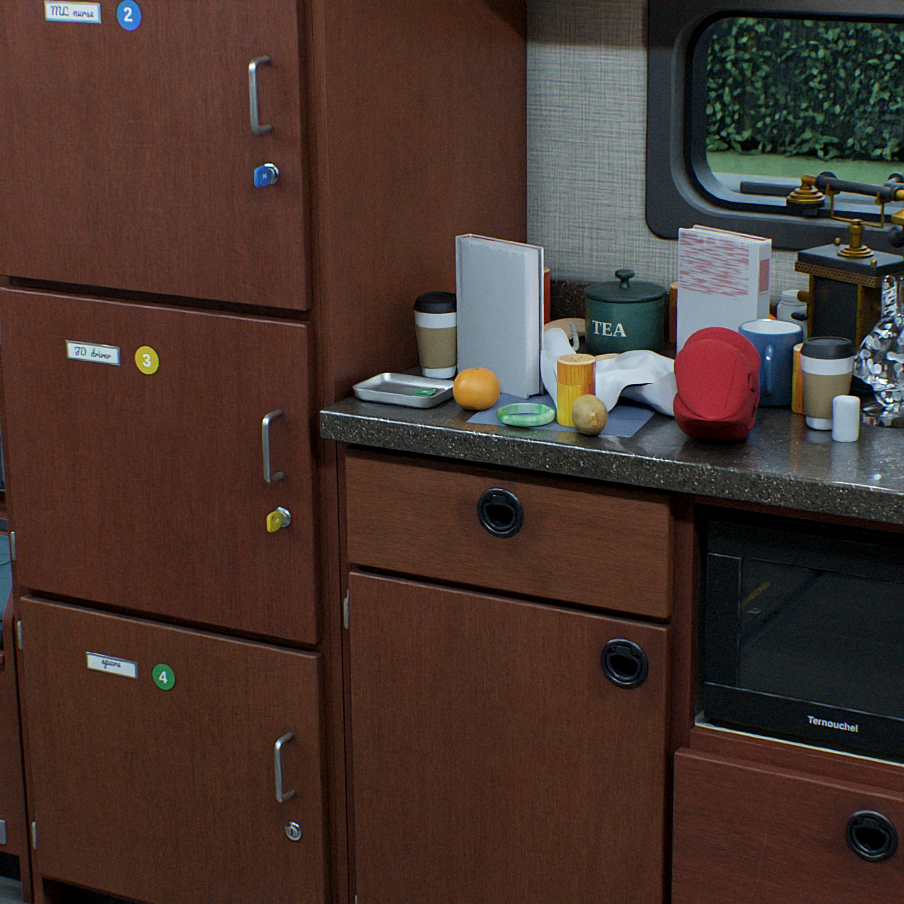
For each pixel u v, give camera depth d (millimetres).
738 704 2753
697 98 3202
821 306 2951
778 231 3134
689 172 3217
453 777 2947
